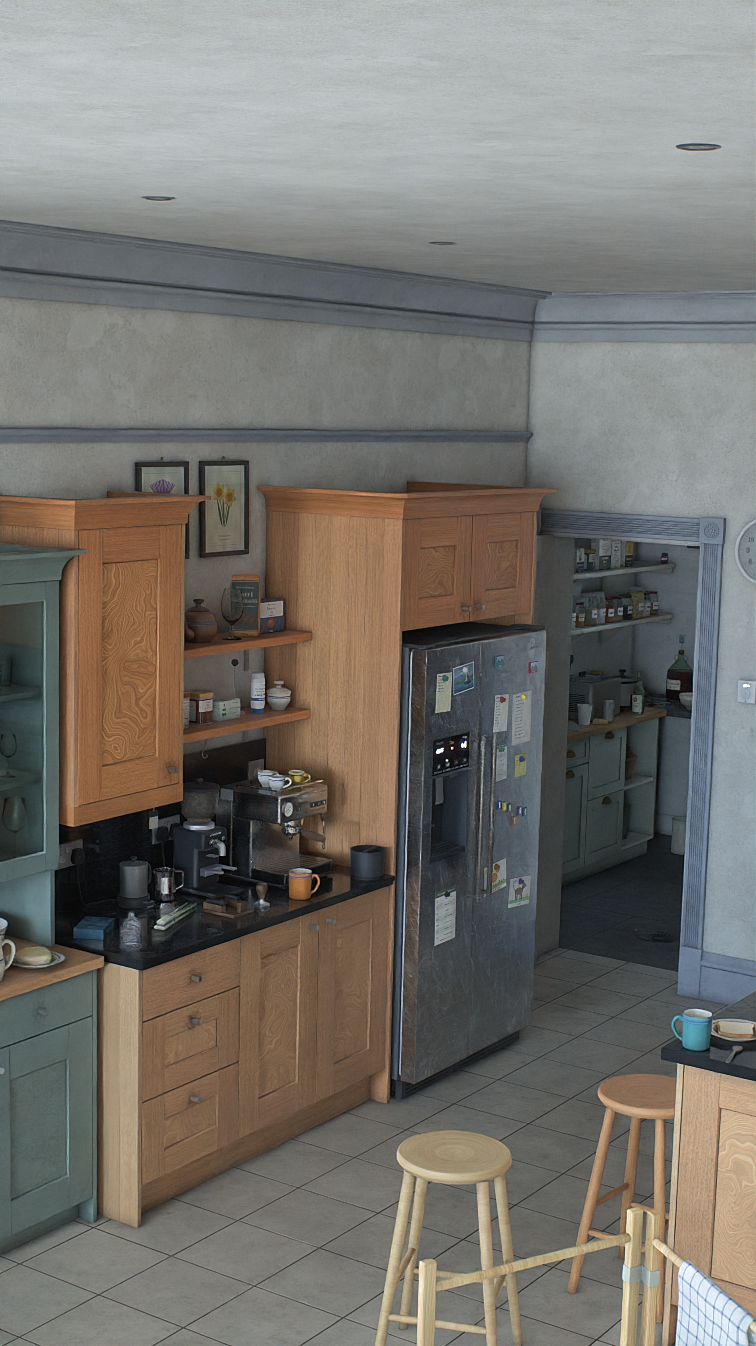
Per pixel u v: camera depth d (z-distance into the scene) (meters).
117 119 3.575
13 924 6.124
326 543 7.083
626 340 8.470
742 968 8.447
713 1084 5.160
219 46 2.820
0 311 5.983
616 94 3.156
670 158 3.926
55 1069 5.856
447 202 4.885
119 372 6.472
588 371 8.611
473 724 7.257
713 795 8.468
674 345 8.353
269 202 4.990
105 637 6.059
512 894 7.646
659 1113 5.461
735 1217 5.170
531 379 8.785
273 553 7.232
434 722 7.021
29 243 5.970
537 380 8.767
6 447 6.066
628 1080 5.709
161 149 3.989
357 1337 5.358
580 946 9.393
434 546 7.086
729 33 2.621
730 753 8.400
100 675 6.046
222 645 6.719
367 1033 7.063
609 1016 8.307
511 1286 5.280
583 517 8.682
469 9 2.514
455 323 8.185
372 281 7.538
